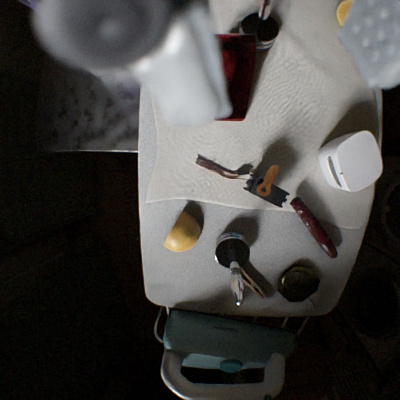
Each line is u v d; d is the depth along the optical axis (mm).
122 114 286
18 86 483
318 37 155
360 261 913
